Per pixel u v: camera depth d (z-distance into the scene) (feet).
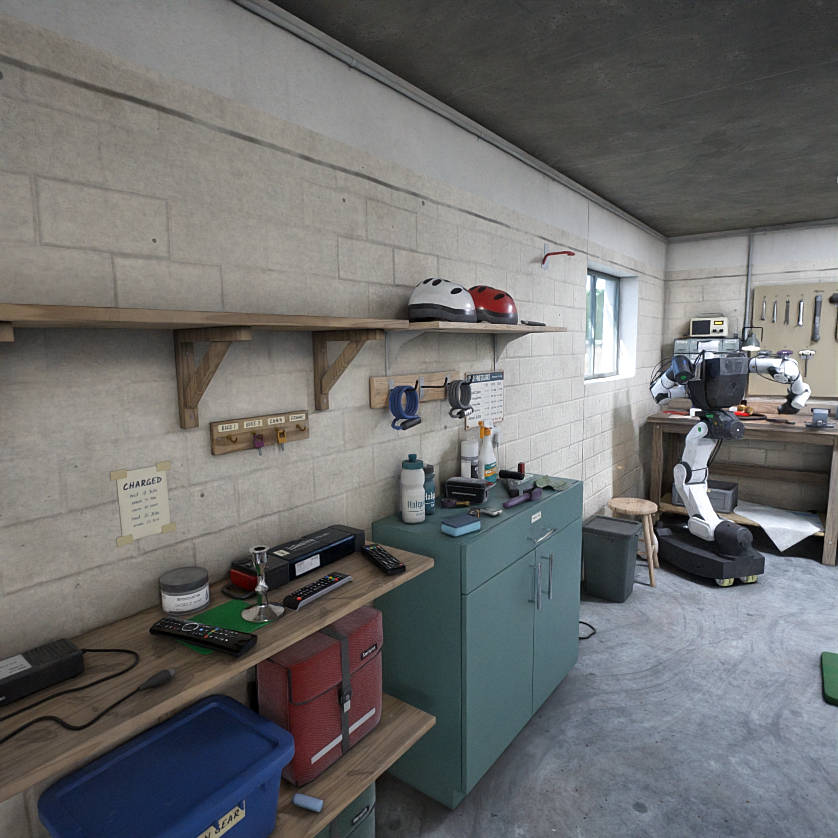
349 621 4.613
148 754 3.663
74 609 3.502
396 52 5.125
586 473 10.801
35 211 3.171
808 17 4.575
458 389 6.337
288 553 4.417
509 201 7.599
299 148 4.665
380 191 5.508
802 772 5.947
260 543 4.647
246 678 4.628
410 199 5.892
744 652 8.335
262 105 4.341
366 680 4.675
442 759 5.563
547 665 6.856
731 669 7.907
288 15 4.468
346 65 5.017
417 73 5.534
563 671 7.323
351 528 5.025
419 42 4.959
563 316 9.354
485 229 7.150
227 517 4.371
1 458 3.130
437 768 5.620
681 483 11.702
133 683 3.009
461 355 6.911
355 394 5.438
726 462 14.192
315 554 4.486
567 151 7.859
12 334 2.497
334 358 5.176
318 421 5.073
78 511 3.483
